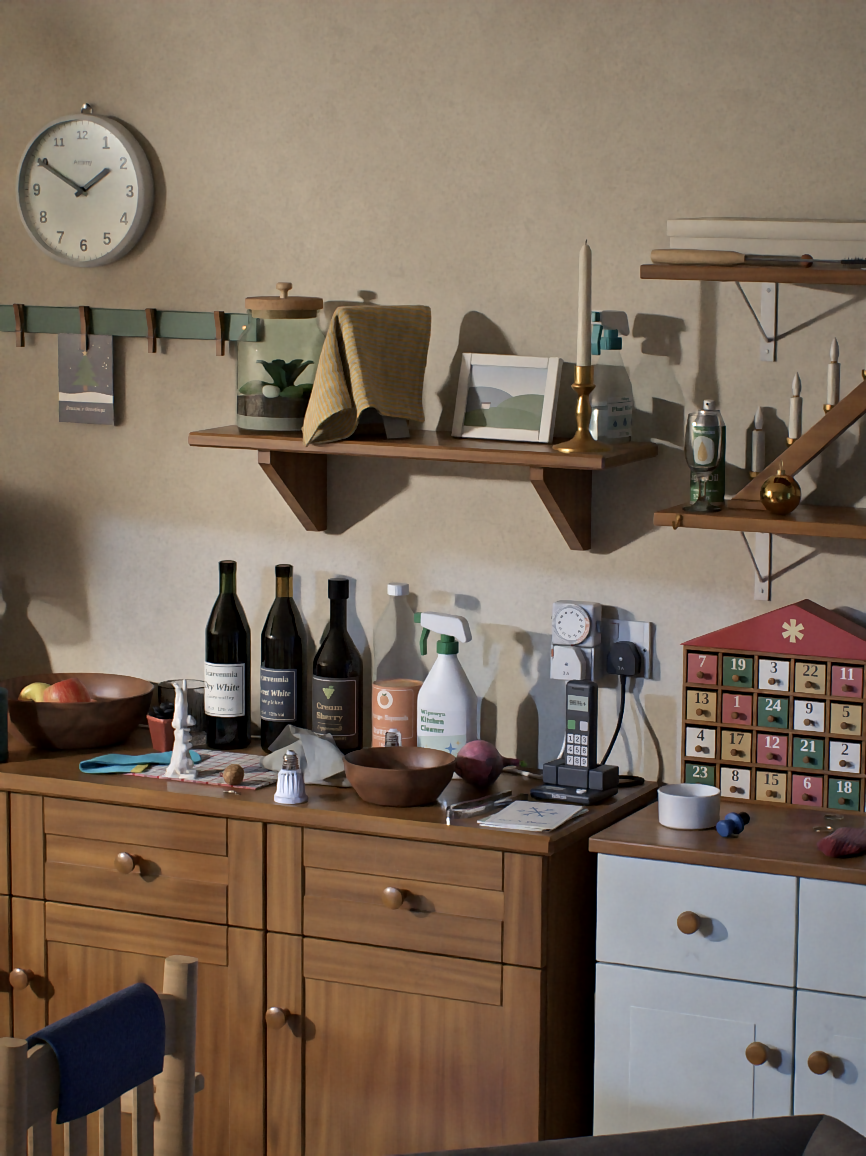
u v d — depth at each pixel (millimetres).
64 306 4917
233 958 4446
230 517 4832
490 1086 4290
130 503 4911
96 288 4885
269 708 4702
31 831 4576
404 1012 4336
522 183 4530
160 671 4929
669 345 4461
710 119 4386
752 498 4336
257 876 4409
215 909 4449
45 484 4979
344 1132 4408
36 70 4880
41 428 4968
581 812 4306
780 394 4395
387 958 4331
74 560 4974
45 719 4689
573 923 4314
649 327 4471
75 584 4979
